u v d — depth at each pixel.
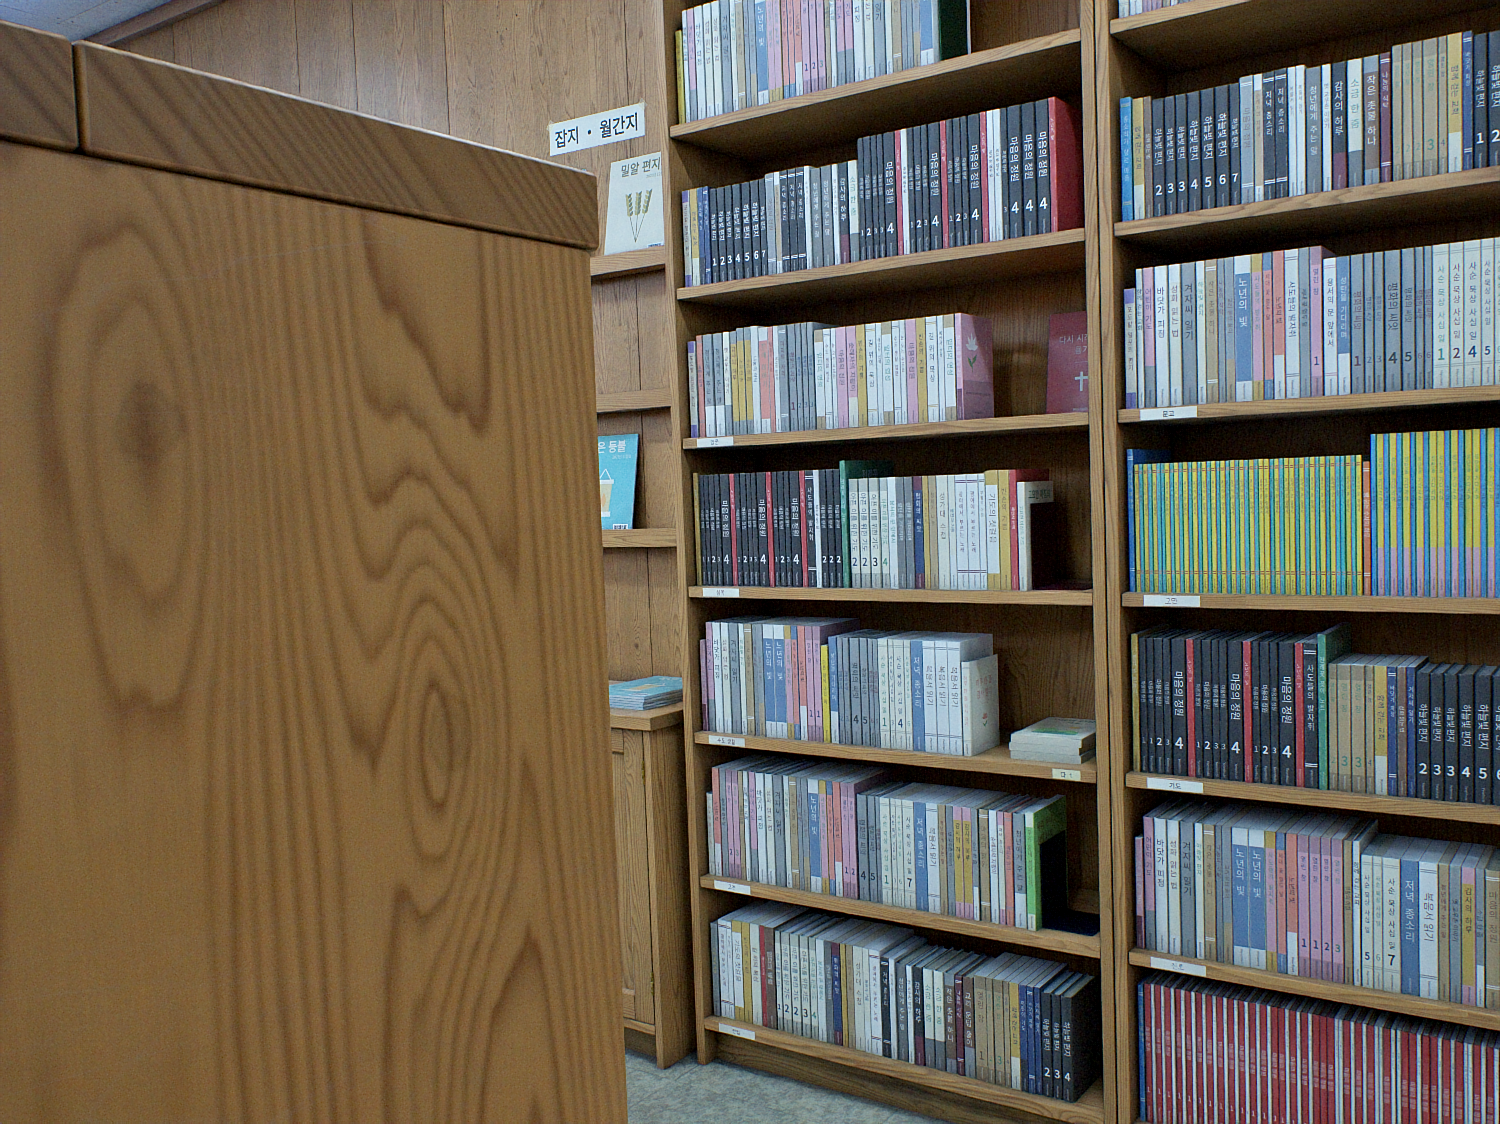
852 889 2.527
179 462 0.269
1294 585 2.024
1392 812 1.947
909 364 2.379
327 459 0.298
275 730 0.287
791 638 2.566
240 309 0.280
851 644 2.492
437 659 0.325
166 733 0.266
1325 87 1.949
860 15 2.384
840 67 2.417
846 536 2.476
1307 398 1.974
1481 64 1.834
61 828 0.249
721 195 2.590
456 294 0.329
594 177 0.371
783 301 2.723
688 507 2.680
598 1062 0.374
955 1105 2.447
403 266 0.316
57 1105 0.249
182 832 0.269
